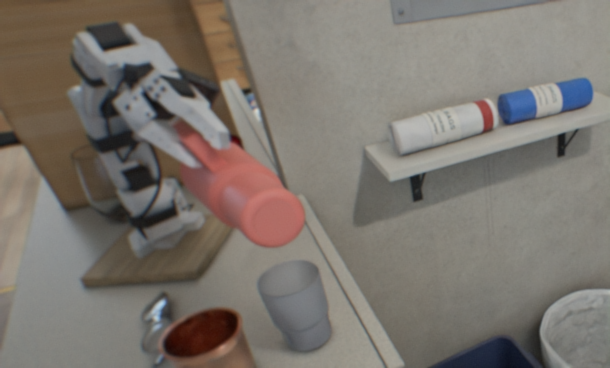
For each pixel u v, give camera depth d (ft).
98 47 1.758
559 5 3.574
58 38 2.670
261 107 2.942
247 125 4.077
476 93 3.548
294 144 3.047
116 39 1.798
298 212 1.785
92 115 2.083
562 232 4.724
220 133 1.814
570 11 3.645
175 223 2.572
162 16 2.836
